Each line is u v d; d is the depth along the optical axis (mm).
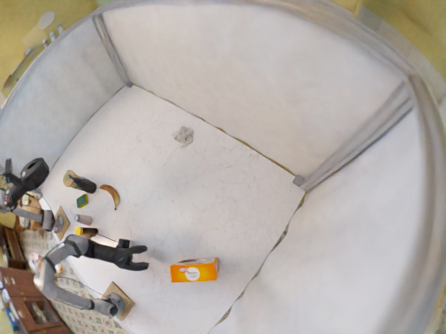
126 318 555
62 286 1127
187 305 604
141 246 558
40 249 1240
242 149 855
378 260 158
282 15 263
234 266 669
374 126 306
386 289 111
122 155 844
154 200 762
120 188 779
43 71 405
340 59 281
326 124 465
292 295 309
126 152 850
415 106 140
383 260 149
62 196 753
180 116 929
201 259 640
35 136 580
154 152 848
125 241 636
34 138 577
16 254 864
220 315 592
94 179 794
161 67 716
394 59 157
